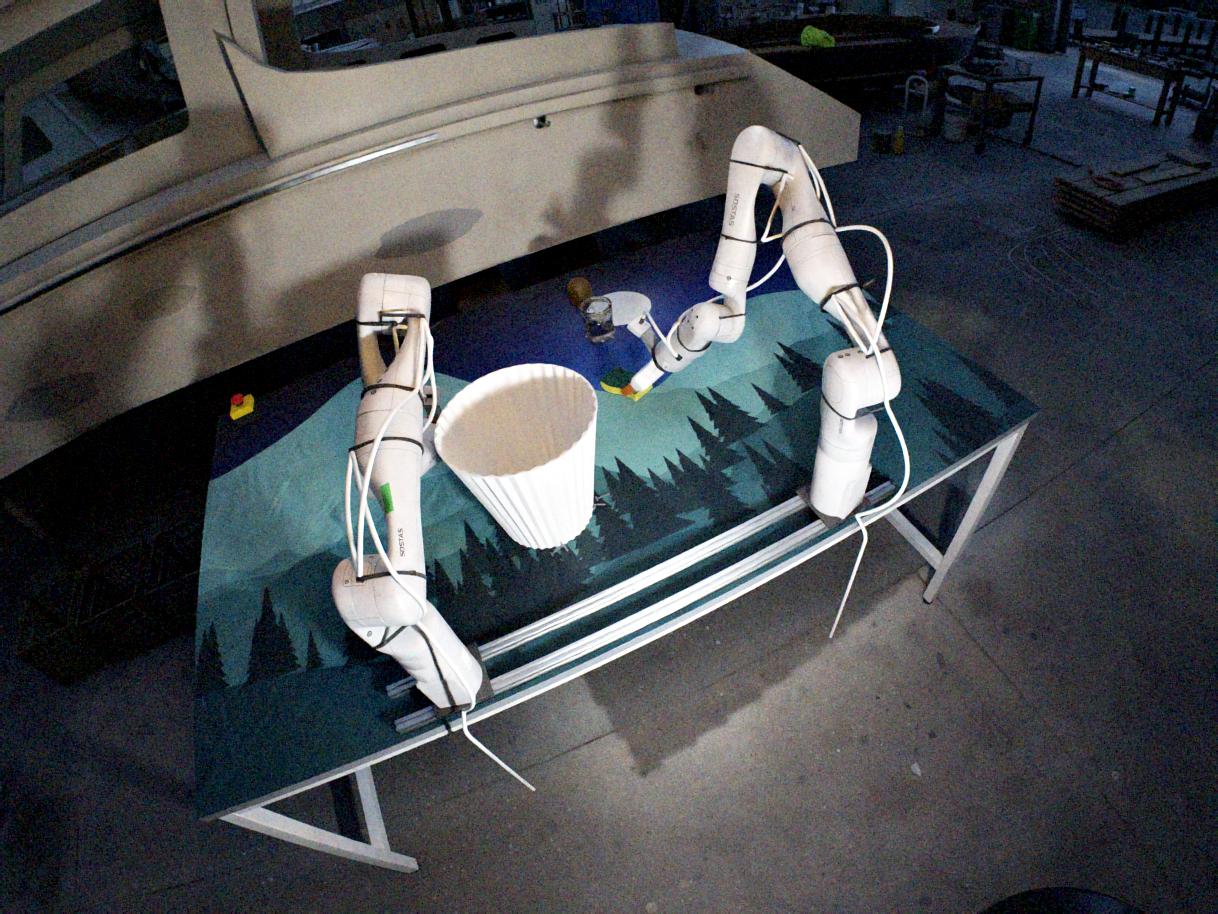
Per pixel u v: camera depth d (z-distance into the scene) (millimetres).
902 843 1297
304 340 3659
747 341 1438
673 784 1526
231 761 834
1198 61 8470
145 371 1762
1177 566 1650
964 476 2118
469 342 1617
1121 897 1035
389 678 927
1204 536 1697
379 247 1873
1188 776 1184
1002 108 4426
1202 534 1707
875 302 1496
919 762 1440
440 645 753
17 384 1511
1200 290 2800
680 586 984
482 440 1083
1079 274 3036
